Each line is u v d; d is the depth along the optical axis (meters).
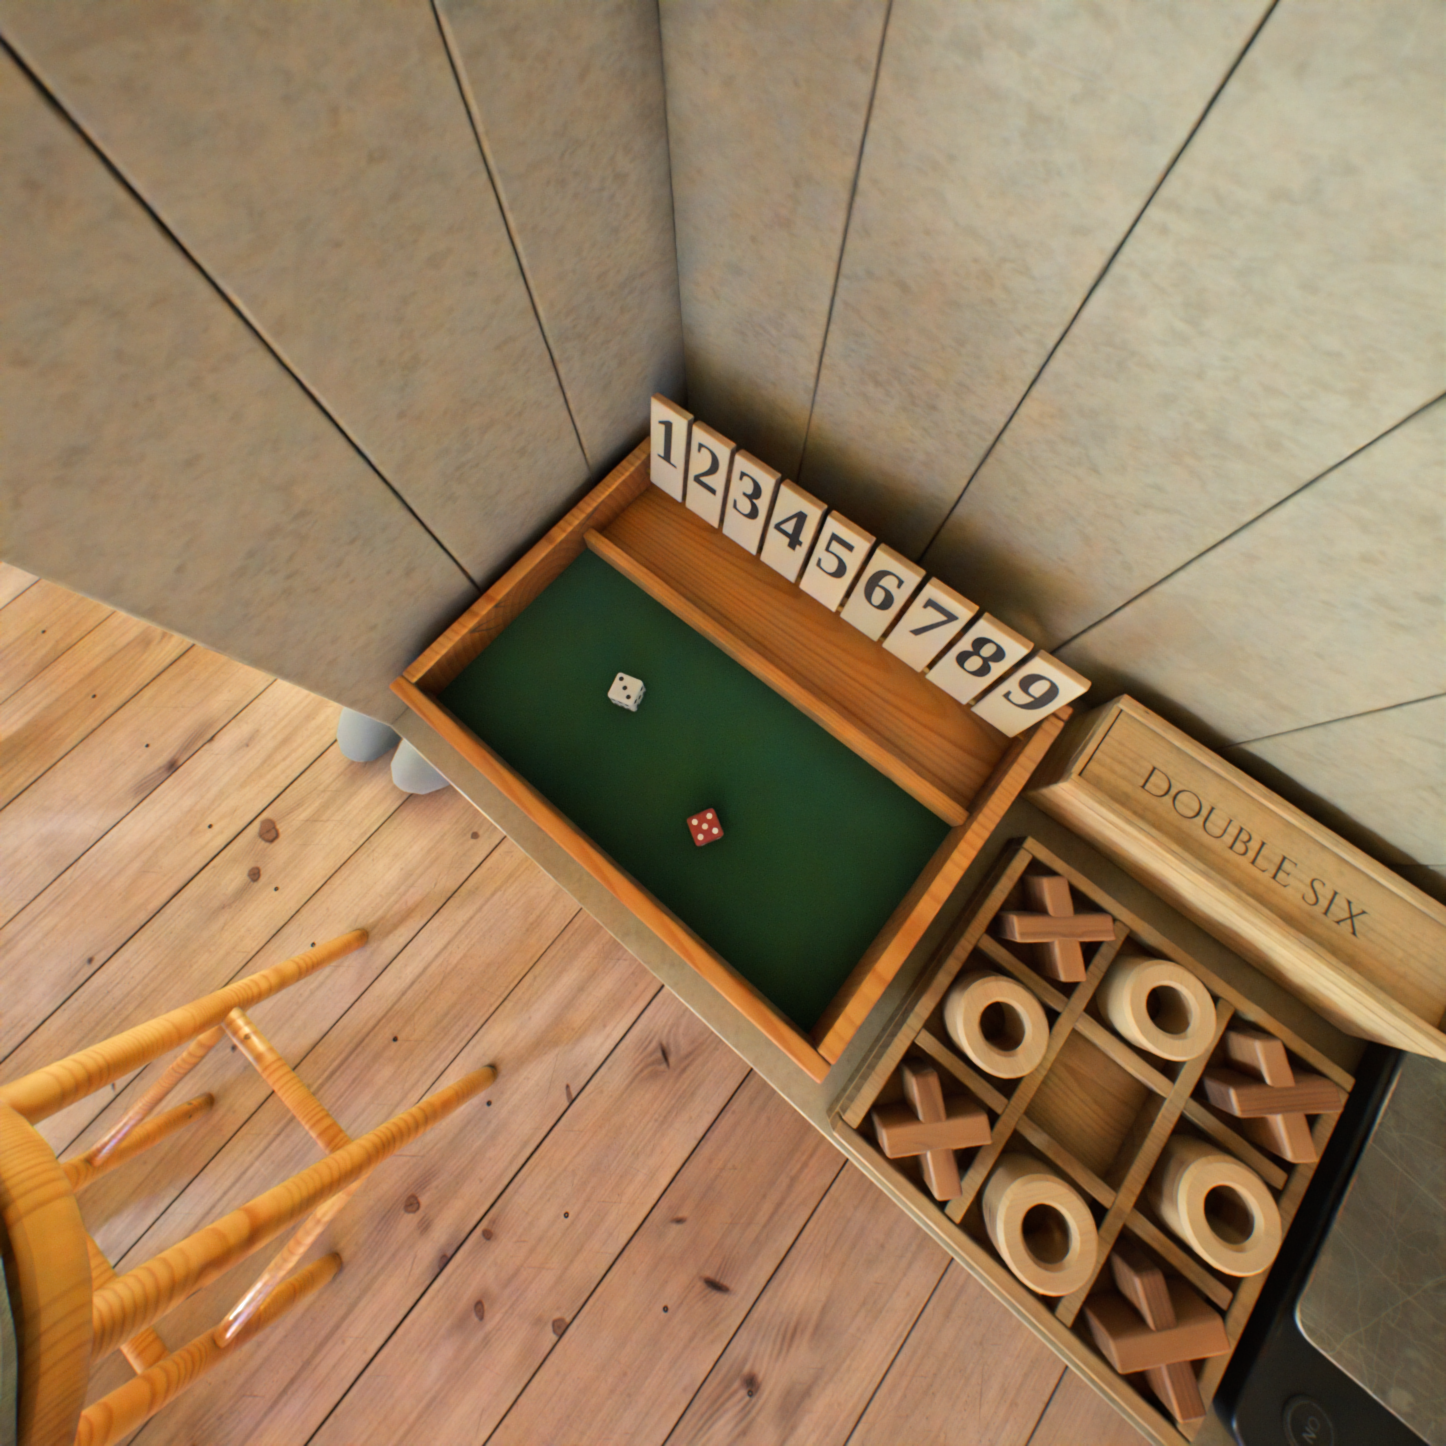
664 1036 0.688
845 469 0.320
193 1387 0.599
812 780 0.304
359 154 0.162
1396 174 0.126
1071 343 0.195
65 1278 0.272
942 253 0.201
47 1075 0.381
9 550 0.156
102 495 0.165
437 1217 0.639
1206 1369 0.231
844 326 0.250
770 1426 0.583
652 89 0.219
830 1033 0.247
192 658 0.843
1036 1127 0.256
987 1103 0.260
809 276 0.242
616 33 0.196
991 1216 0.242
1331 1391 0.232
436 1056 0.686
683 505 0.357
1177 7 0.129
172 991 0.711
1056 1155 0.253
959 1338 0.602
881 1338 0.603
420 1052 0.687
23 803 0.784
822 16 0.172
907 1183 0.250
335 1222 0.639
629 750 0.310
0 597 0.877
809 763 0.307
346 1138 0.491
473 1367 0.600
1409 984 0.250
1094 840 0.302
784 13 0.178
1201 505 0.208
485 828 0.764
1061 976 0.263
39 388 0.142
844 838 0.295
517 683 0.323
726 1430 0.583
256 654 0.237
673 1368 0.598
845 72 0.179
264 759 0.796
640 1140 0.657
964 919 0.290
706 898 0.288
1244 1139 0.263
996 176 0.174
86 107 0.122
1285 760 0.272
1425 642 0.194
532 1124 0.664
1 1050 0.694
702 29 0.197
